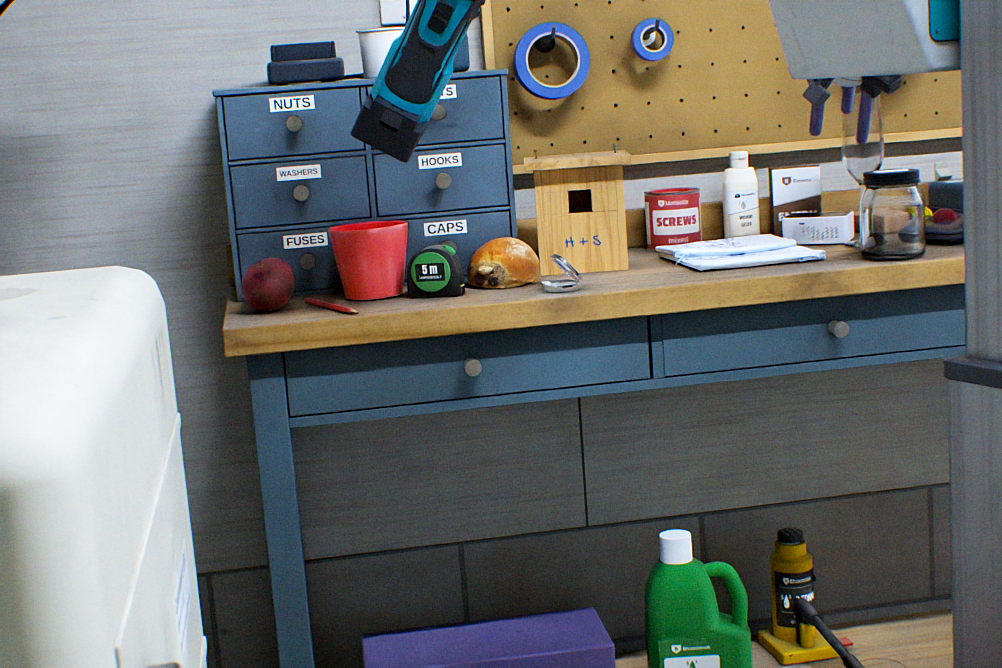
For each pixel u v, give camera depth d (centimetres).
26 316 95.7
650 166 230.4
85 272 118.6
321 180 201.8
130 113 216.6
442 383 188.3
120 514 78.9
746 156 223.4
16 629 66.4
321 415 186.6
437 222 205.3
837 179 235.6
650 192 223.1
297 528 188.1
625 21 223.6
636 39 219.3
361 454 230.6
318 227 203.4
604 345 190.9
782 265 198.8
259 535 230.1
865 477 244.9
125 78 215.7
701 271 198.9
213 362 224.5
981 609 119.0
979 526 117.8
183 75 216.9
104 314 97.2
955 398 118.0
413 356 187.1
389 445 231.1
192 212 220.3
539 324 186.2
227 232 221.7
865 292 192.5
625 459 237.7
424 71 167.9
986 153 113.4
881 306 196.1
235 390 225.8
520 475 235.3
